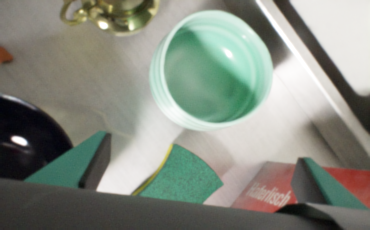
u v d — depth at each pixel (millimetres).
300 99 421
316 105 402
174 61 388
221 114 390
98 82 378
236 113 375
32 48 365
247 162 411
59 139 310
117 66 384
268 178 379
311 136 434
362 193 247
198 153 398
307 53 374
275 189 348
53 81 367
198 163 369
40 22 369
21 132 333
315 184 111
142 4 334
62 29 374
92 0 339
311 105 411
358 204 100
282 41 376
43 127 317
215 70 400
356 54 374
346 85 419
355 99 422
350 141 395
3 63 357
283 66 405
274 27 371
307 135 433
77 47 376
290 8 410
